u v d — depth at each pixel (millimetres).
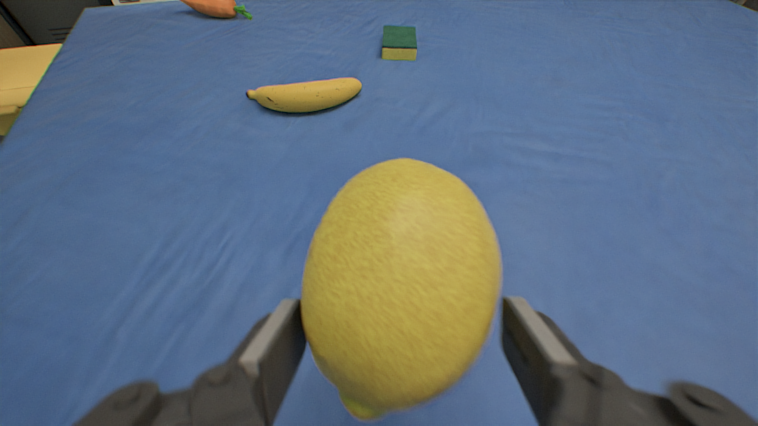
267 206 333
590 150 403
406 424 218
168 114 426
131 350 243
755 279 295
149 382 77
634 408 72
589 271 295
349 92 435
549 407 84
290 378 106
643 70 536
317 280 101
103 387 227
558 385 80
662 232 326
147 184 347
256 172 363
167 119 419
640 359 248
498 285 113
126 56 518
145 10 633
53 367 234
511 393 231
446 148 398
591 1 730
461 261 97
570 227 327
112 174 355
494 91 483
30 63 889
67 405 220
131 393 72
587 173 377
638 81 513
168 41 554
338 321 94
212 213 325
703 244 318
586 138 418
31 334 248
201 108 436
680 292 285
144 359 239
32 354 239
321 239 107
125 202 331
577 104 467
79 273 281
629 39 610
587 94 484
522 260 301
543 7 700
